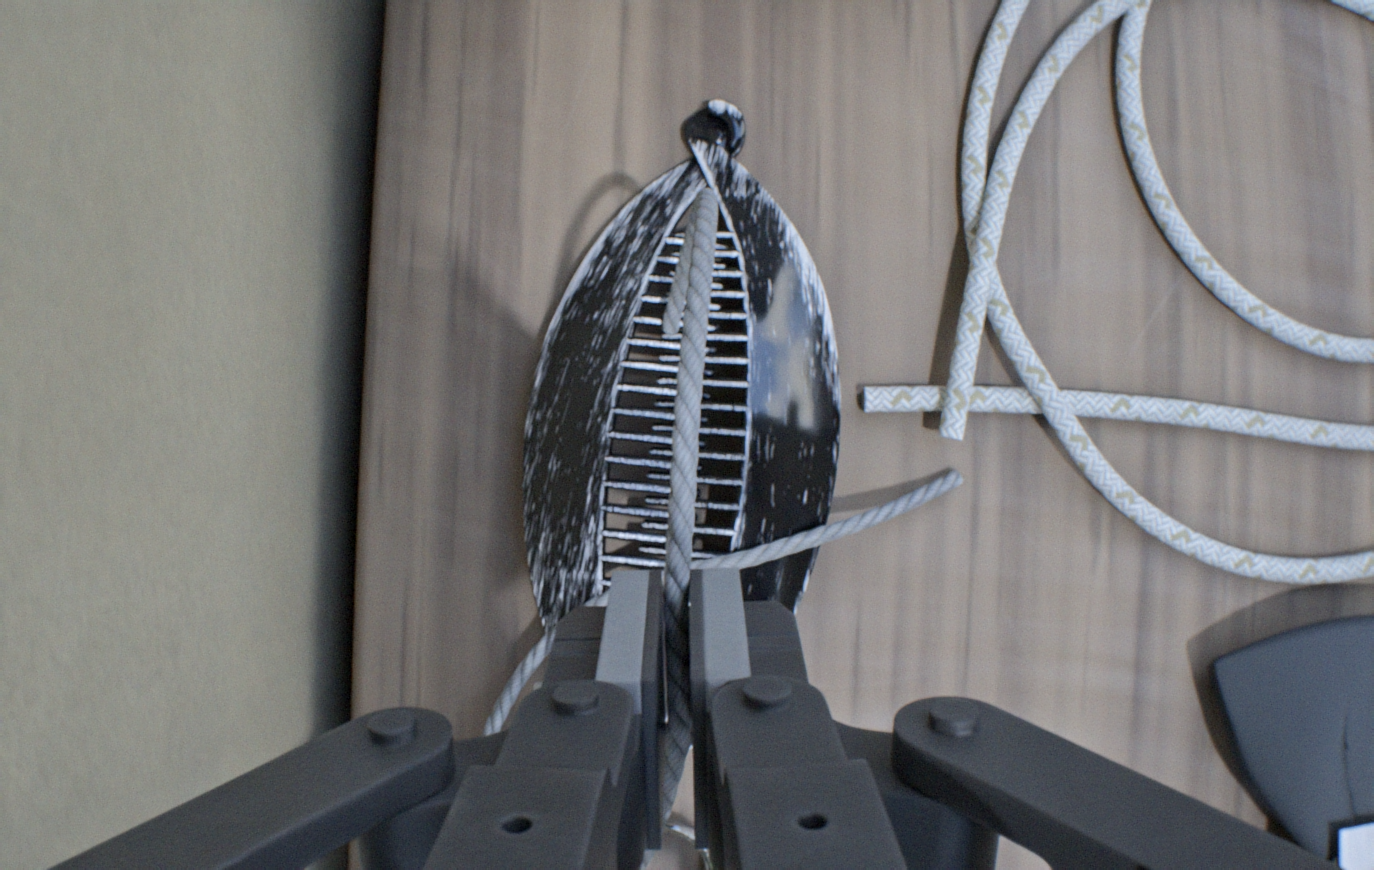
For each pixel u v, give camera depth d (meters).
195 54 0.196
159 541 0.195
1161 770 0.254
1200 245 0.248
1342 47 0.248
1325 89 0.249
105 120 0.166
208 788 0.220
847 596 0.262
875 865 0.084
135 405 0.184
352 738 0.119
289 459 0.262
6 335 0.144
